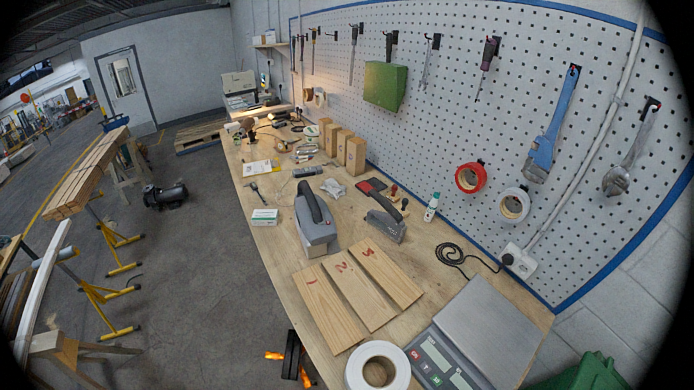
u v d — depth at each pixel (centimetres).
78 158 344.2
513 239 65.0
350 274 70.8
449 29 60.8
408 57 80.9
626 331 28.7
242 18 307.2
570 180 43.6
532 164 53.3
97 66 278.2
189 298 141.7
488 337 44.0
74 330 92.6
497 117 59.2
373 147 123.1
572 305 48.0
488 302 52.2
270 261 76.5
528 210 54.6
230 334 124.6
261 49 236.4
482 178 65.3
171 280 151.6
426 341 48.3
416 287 66.2
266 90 203.7
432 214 89.8
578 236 45.0
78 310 106.9
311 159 135.5
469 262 75.2
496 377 35.3
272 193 108.2
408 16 71.9
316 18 125.2
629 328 28.0
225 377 101.0
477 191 74.5
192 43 380.0
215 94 474.1
